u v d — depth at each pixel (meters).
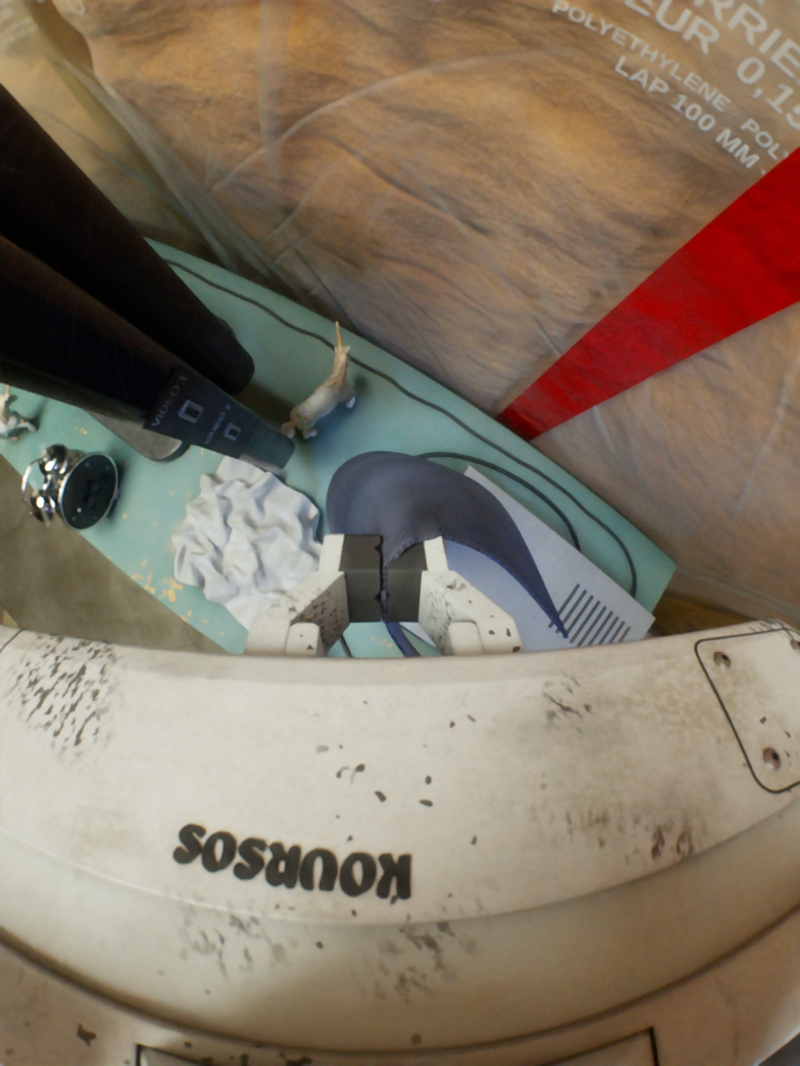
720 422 0.234
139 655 0.054
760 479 0.245
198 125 0.197
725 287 0.135
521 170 0.149
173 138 0.226
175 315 0.201
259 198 0.297
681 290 0.159
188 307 0.208
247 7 0.083
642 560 0.531
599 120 0.103
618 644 0.060
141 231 0.482
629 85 0.075
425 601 0.091
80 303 0.087
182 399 0.175
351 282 0.385
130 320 0.175
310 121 0.179
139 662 0.052
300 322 0.490
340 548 0.094
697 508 0.365
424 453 0.509
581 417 0.414
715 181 0.103
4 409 0.389
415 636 0.488
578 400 0.354
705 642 0.058
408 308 0.375
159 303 0.181
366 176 0.215
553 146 0.123
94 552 1.278
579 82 0.090
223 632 0.516
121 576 1.290
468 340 0.379
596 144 0.112
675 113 0.075
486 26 0.072
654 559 0.531
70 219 0.093
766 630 0.059
